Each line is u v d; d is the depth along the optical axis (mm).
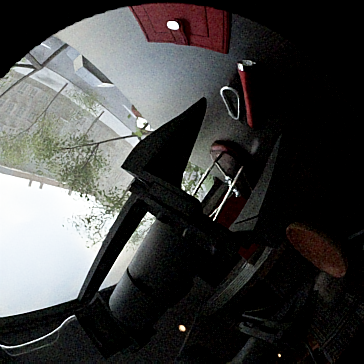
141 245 118
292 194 140
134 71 96
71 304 1256
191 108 79
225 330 2712
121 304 108
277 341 79
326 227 104
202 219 80
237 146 155
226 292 2634
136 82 121
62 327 95
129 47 51
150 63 75
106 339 109
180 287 107
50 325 871
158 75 94
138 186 92
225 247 75
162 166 99
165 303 107
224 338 2382
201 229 80
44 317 851
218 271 4761
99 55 63
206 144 213
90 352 87
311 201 110
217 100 96
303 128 51
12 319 455
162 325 2042
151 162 87
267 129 87
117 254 1389
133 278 108
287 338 76
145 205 99
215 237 77
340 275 81
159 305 105
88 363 76
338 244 77
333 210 76
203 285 3390
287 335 77
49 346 67
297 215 168
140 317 104
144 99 165
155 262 101
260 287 2770
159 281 100
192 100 118
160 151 85
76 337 94
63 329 94
